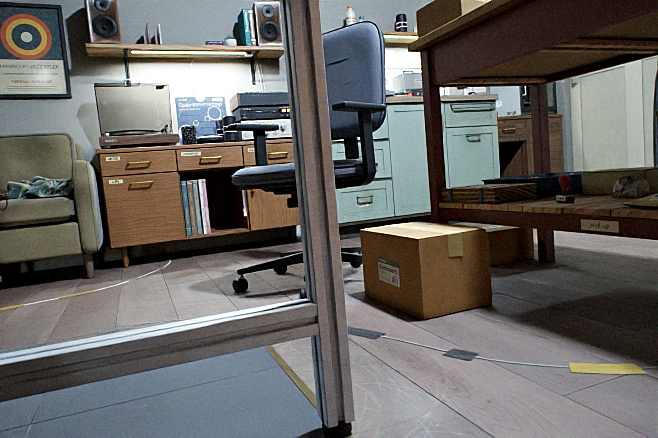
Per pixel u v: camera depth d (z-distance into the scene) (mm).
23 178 2627
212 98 3165
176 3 3166
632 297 1402
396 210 3205
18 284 2513
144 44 2898
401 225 1664
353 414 801
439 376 991
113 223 2667
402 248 1417
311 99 760
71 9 2946
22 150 2647
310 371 1073
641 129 3355
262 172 1753
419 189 3268
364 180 1752
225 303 1742
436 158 1733
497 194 1498
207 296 1875
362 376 1023
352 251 2123
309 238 764
